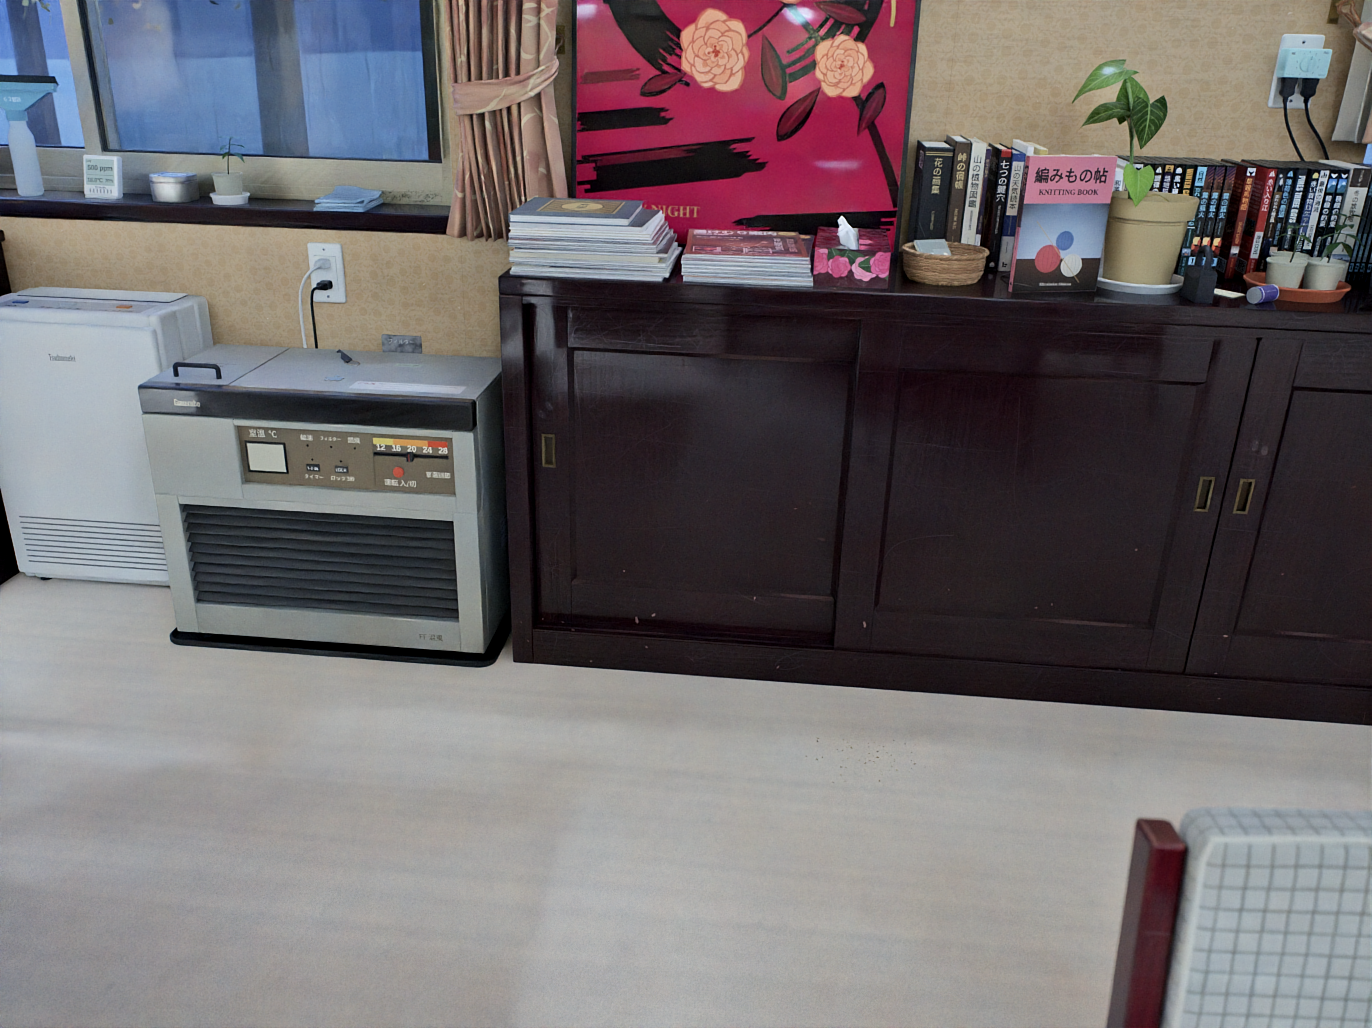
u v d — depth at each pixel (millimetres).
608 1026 1356
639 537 2057
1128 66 2006
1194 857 689
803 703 2027
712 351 1900
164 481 2048
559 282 1846
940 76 2044
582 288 1845
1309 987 695
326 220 2242
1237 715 2019
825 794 1783
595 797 1763
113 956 1440
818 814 1737
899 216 2063
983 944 1493
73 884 1558
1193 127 2033
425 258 2271
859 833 1697
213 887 1559
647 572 2083
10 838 1643
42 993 1382
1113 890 1595
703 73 2027
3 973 1410
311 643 2178
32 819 1683
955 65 2034
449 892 1561
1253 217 1938
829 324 1862
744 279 1838
